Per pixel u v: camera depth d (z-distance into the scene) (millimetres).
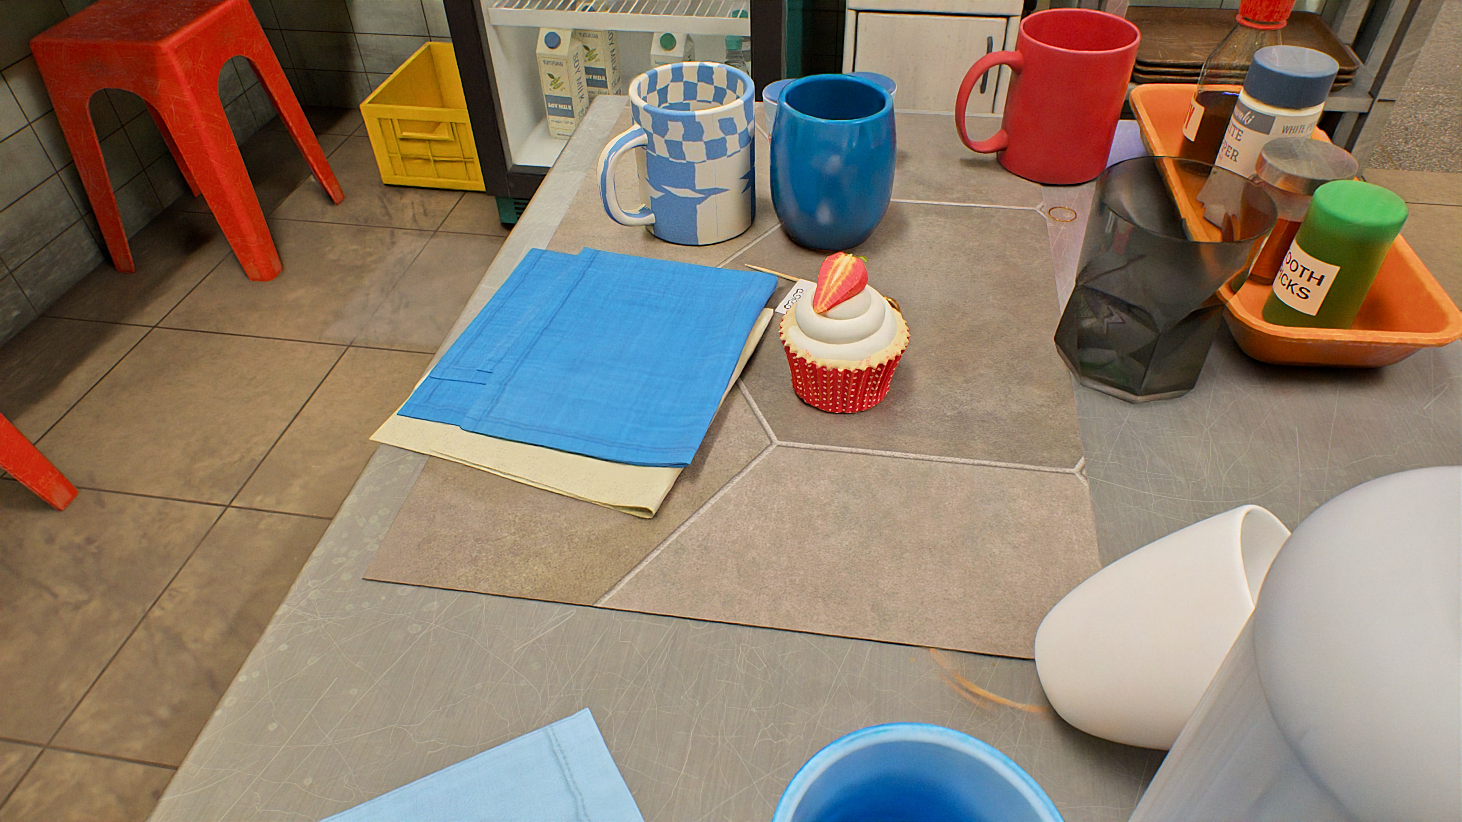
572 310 568
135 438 1561
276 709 386
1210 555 308
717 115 574
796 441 494
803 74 1989
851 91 610
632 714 382
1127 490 466
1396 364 532
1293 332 491
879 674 393
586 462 482
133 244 2007
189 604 1310
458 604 423
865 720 378
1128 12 1954
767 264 616
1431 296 514
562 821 348
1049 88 641
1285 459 480
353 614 420
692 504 463
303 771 366
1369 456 480
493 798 354
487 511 462
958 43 1752
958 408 510
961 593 420
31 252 1793
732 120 582
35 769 1135
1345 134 2029
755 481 473
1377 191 498
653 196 620
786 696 387
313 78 2442
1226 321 543
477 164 2079
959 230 642
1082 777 359
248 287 1879
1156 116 721
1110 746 368
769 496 465
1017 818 266
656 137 586
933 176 697
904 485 469
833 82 608
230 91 2281
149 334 1771
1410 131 2267
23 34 1732
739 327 535
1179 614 307
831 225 599
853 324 476
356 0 2279
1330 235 496
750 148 611
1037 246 625
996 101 1819
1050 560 433
